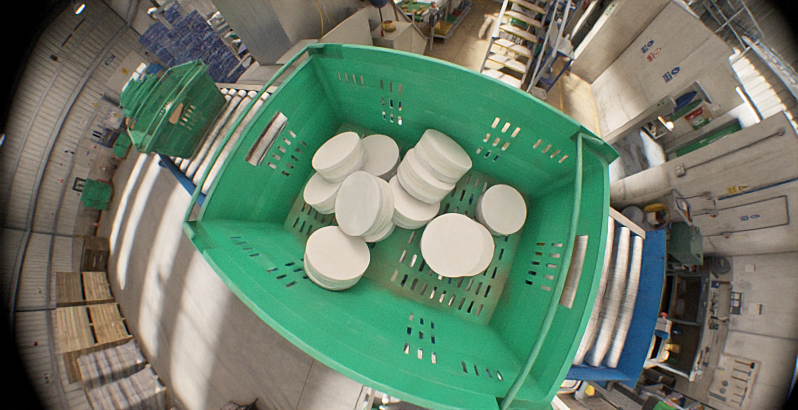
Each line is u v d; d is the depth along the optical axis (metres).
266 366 1.487
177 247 1.837
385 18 1.100
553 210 0.267
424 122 0.304
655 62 1.008
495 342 0.237
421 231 0.333
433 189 0.253
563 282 0.140
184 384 1.162
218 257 0.145
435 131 0.290
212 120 0.439
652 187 1.216
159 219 1.964
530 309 0.221
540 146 0.234
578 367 0.266
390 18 1.153
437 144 0.253
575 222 0.154
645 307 0.258
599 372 0.235
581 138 0.181
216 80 0.574
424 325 0.231
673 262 1.275
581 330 0.137
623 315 0.287
